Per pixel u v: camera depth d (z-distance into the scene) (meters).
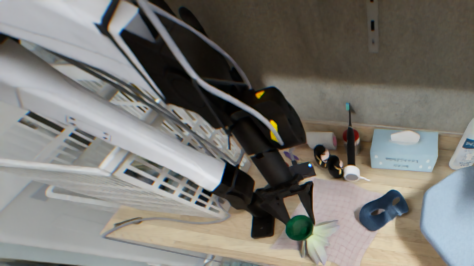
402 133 0.442
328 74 0.404
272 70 0.416
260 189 0.490
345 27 0.327
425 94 0.409
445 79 0.376
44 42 0.145
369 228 0.431
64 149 0.667
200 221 0.474
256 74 0.431
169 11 0.293
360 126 0.505
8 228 0.592
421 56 0.347
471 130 0.388
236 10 0.330
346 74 0.398
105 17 0.137
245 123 0.230
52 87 0.182
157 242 0.457
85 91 0.201
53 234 0.672
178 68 0.162
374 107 0.458
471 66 0.348
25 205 0.613
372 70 0.383
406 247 0.429
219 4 0.326
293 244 0.440
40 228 0.646
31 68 0.174
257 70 0.422
